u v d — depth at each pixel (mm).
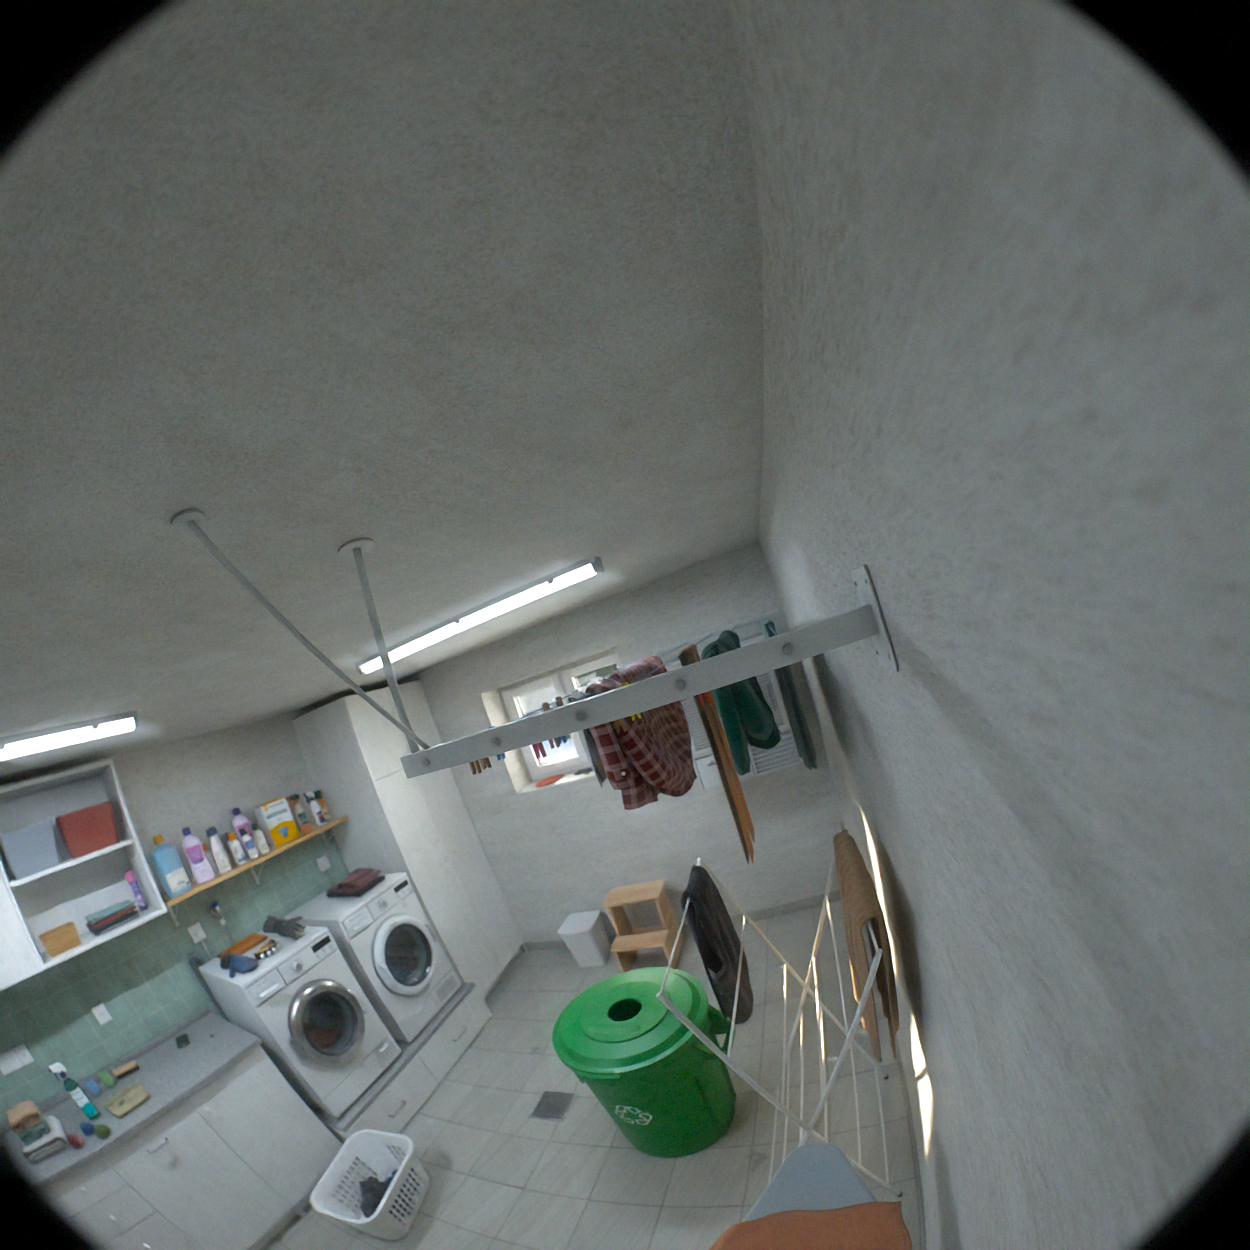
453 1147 1439
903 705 583
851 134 133
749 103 188
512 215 275
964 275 139
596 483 985
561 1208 1045
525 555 1360
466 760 768
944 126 78
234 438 382
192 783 1974
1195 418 56
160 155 74
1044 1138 142
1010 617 236
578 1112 1628
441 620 1836
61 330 124
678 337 532
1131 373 77
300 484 538
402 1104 1655
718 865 2922
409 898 2506
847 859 1037
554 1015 2483
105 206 74
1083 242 63
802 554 1116
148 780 1710
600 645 3002
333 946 1890
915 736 556
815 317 355
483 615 1826
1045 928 226
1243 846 53
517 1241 865
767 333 543
